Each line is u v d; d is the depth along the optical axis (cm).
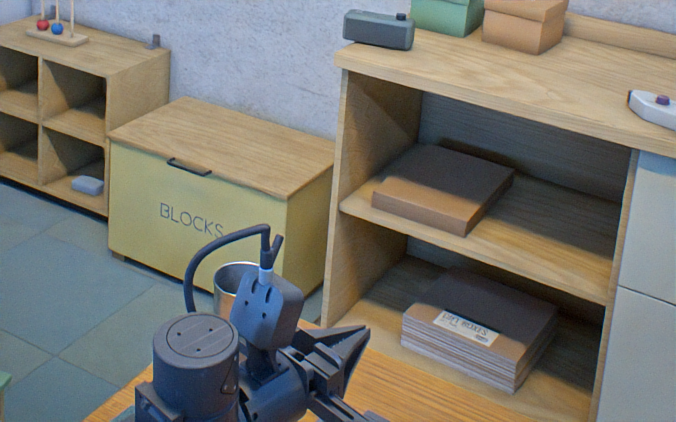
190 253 298.7
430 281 295.5
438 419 119.0
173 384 72.5
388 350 263.5
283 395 79.5
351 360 87.3
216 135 307.9
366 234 279.0
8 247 320.0
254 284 79.1
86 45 341.1
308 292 300.1
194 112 323.4
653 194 213.2
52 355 271.4
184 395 72.4
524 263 238.0
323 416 80.4
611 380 227.1
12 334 279.0
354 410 79.8
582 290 229.4
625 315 222.1
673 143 205.7
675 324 216.8
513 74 236.6
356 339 86.8
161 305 295.2
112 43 344.7
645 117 214.9
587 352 269.6
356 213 256.8
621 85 234.5
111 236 314.6
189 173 292.5
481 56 247.2
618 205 269.5
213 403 73.0
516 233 251.1
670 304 216.6
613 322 223.9
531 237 249.8
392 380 124.9
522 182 278.1
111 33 354.4
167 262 304.4
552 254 242.9
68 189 343.9
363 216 255.9
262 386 79.0
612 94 228.6
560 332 276.9
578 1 266.1
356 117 257.5
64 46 338.9
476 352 253.6
